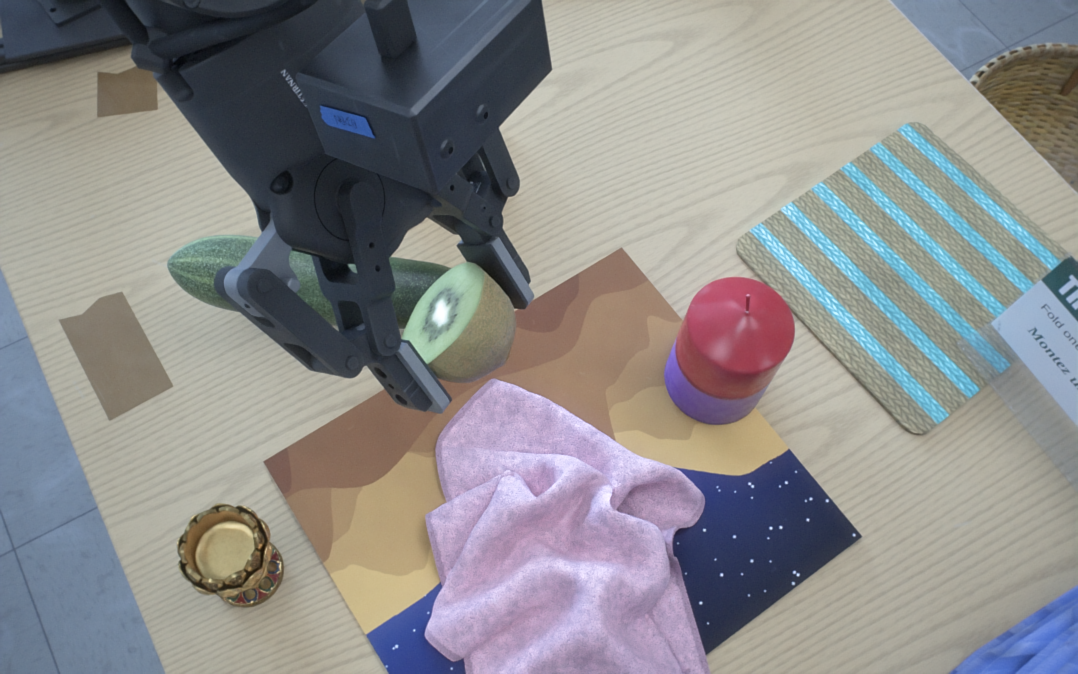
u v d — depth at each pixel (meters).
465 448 0.669
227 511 0.583
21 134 0.788
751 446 0.684
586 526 0.620
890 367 0.713
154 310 0.722
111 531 0.650
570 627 0.591
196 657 0.617
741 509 0.664
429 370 0.401
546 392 0.698
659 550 0.604
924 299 0.738
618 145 0.798
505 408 0.683
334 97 0.285
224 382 0.699
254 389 0.697
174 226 0.754
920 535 0.663
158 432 0.681
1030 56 1.524
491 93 0.298
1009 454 0.690
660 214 0.770
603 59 0.837
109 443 0.677
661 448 0.682
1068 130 1.644
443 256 0.748
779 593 0.640
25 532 1.365
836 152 0.800
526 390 0.698
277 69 0.319
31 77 0.813
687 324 0.623
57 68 0.818
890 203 0.775
